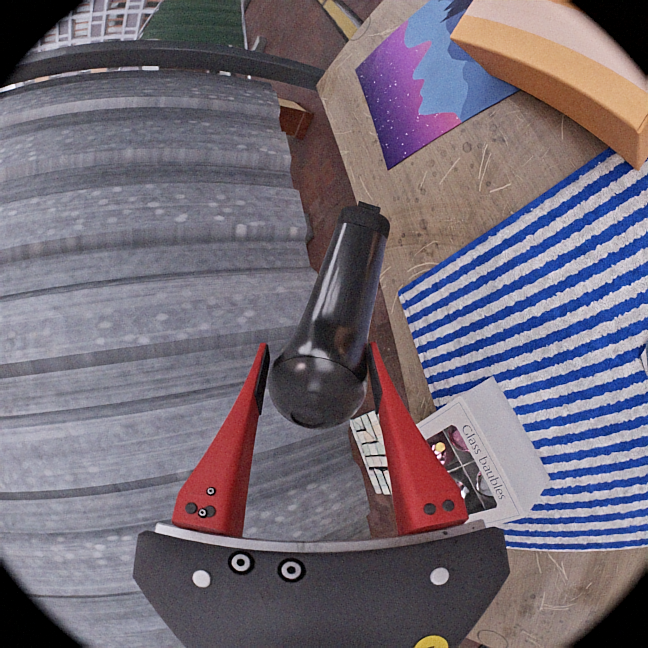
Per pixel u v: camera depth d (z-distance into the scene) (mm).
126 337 276
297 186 2376
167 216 328
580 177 172
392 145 372
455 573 57
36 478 173
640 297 144
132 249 309
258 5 3002
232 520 80
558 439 220
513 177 238
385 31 315
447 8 209
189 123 370
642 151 93
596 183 160
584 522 174
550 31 89
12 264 210
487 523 220
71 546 168
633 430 147
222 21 2788
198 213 352
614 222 155
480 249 289
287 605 52
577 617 127
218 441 104
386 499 1806
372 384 151
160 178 345
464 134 273
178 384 309
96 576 169
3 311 189
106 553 190
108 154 294
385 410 124
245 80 473
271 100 474
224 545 73
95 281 276
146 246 320
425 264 365
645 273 136
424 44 267
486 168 263
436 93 284
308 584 58
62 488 189
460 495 83
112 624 149
